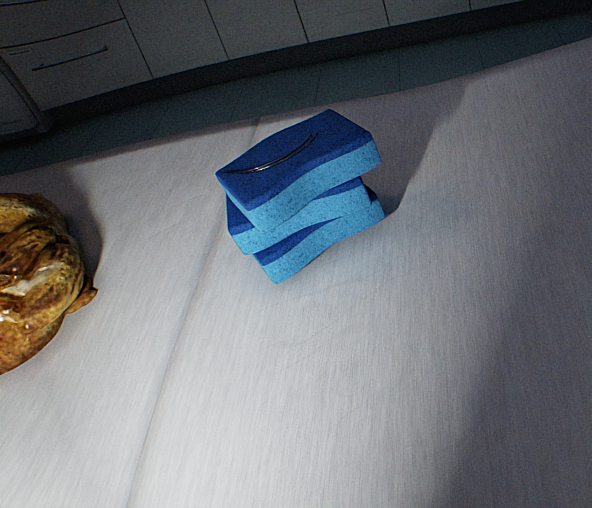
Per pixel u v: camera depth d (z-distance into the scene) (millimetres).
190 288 462
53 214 525
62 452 360
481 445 325
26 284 426
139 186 591
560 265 409
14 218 484
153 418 373
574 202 454
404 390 363
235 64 2210
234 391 381
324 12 2076
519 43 2135
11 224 481
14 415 388
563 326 370
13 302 413
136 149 654
